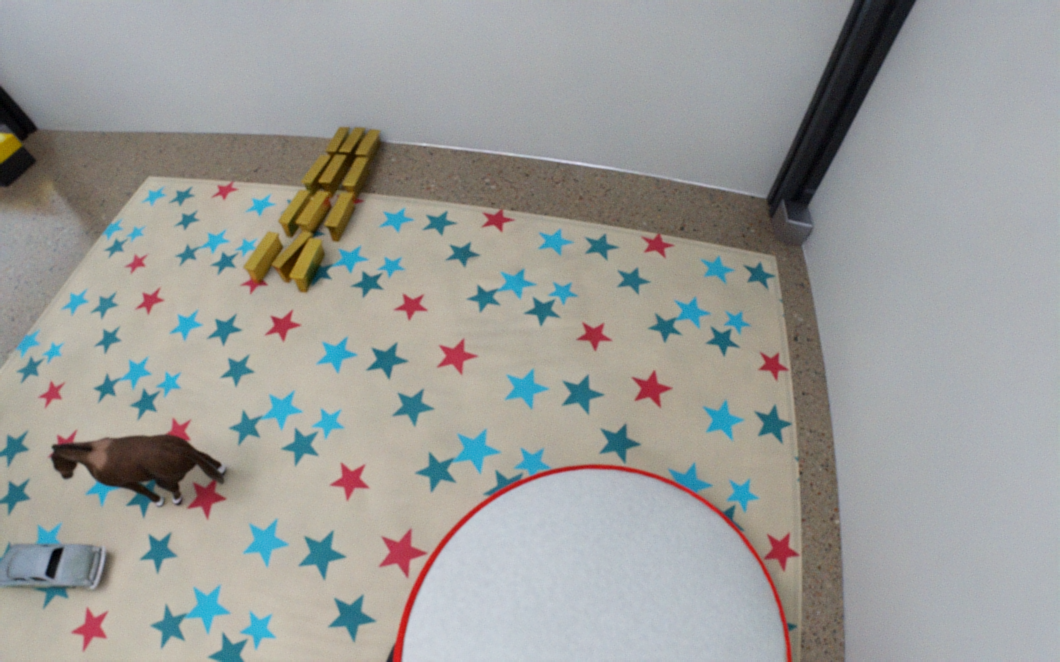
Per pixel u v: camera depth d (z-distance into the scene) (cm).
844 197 48.2
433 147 65.6
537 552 27.4
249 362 47.1
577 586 26.4
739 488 41.8
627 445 43.9
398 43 53.6
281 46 55.2
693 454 43.5
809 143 50.3
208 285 52.2
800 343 50.3
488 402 45.8
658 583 28.0
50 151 67.5
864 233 43.6
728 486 41.9
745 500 41.2
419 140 65.3
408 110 61.5
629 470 34.7
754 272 55.2
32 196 61.3
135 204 59.7
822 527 39.8
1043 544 20.1
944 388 29.8
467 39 52.2
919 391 32.6
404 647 22.4
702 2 44.0
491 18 49.7
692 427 44.9
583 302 52.1
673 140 58.6
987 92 27.4
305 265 50.6
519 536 28.0
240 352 47.7
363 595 36.3
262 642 33.7
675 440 44.2
